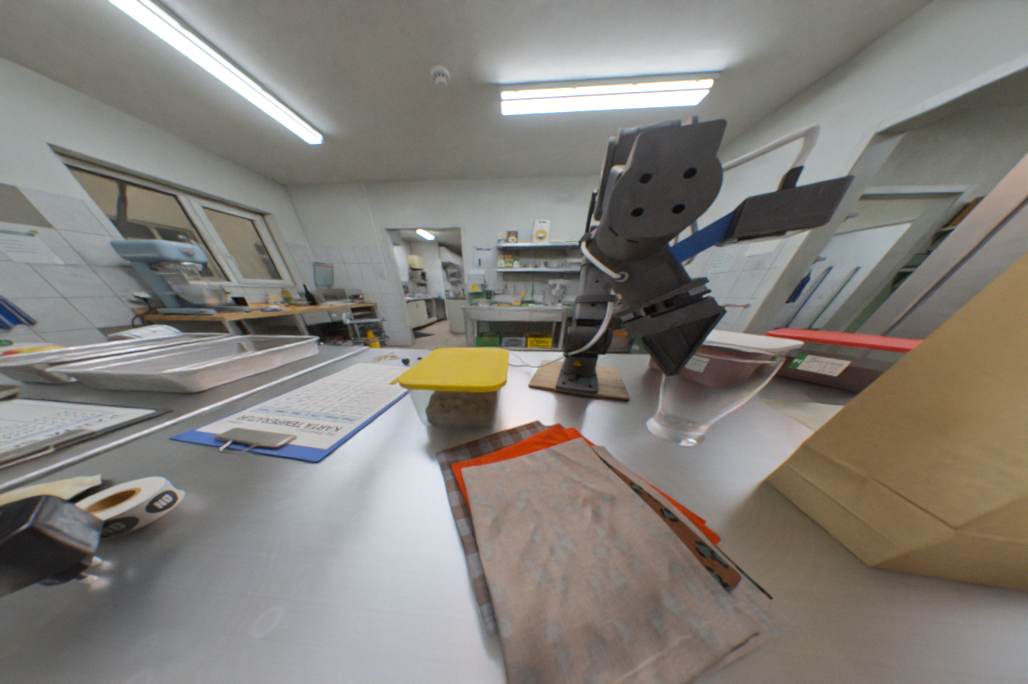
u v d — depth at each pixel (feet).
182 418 1.073
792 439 0.926
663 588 0.445
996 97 4.479
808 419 1.067
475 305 8.985
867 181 3.706
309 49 3.625
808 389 1.398
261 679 0.352
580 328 1.273
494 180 7.812
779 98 4.518
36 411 1.102
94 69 3.967
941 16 2.934
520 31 3.364
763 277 4.901
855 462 0.543
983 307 0.404
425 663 0.368
